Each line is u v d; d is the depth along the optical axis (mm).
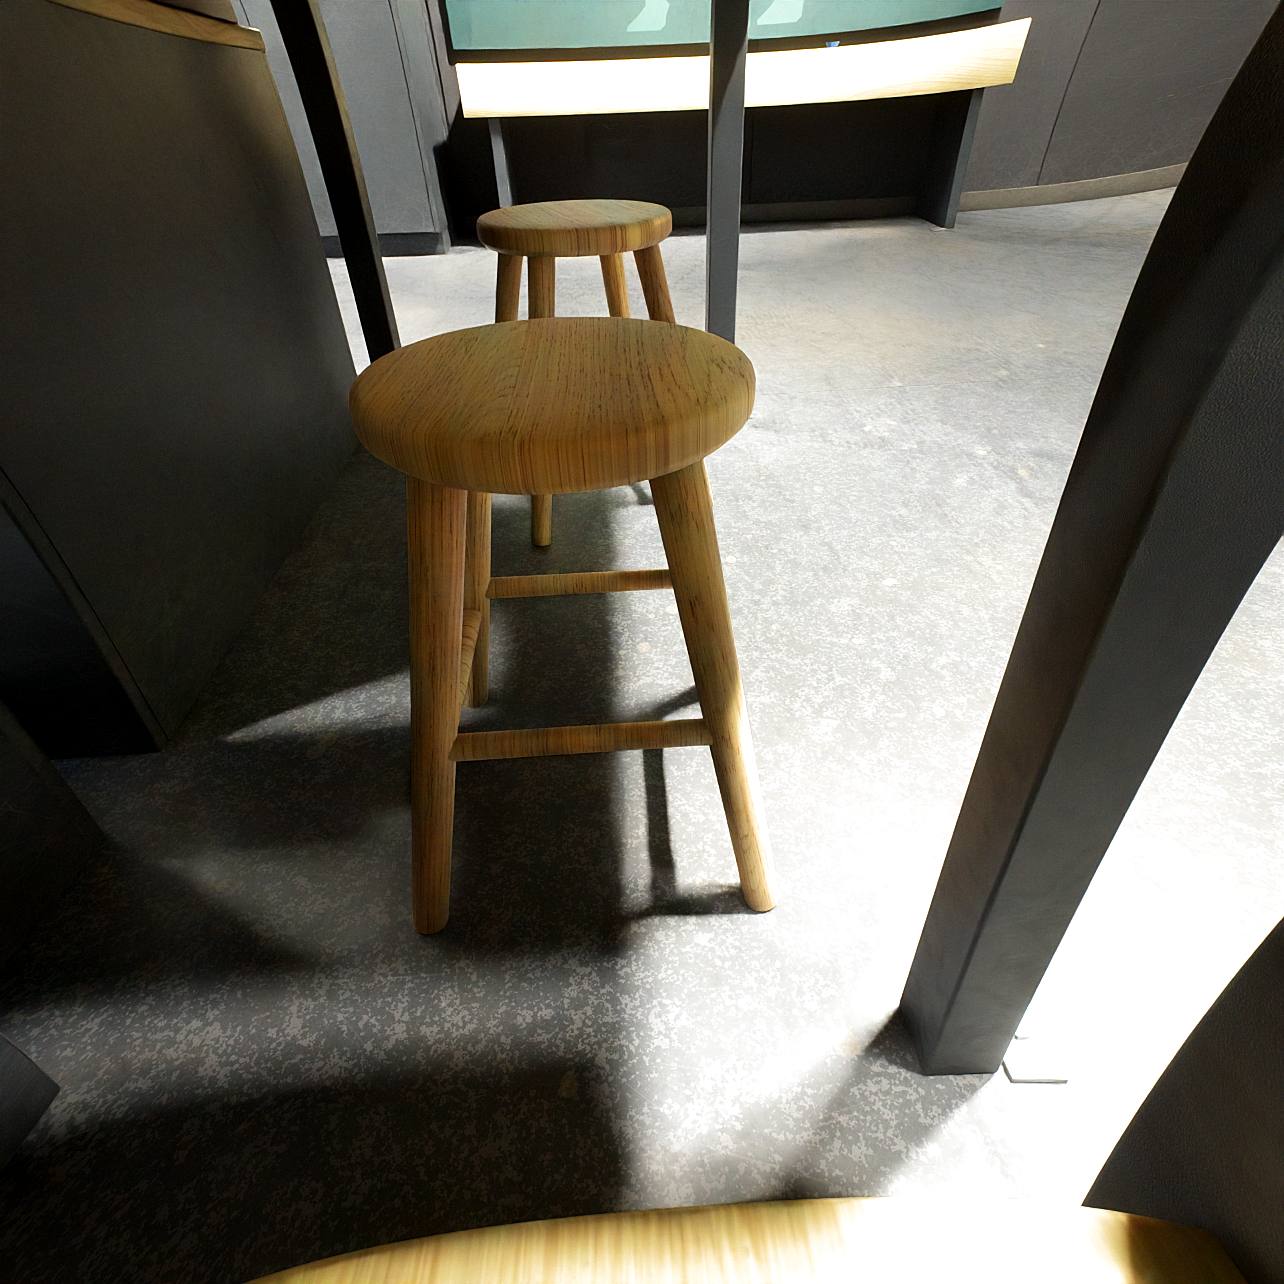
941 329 1917
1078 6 2995
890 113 3099
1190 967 572
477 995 566
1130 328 268
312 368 1237
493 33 2876
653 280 1015
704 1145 483
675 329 556
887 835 671
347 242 1273
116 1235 478
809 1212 275
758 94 2710
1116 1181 320
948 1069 507
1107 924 597
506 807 709
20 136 704
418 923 601
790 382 1643
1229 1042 252
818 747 759
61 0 798
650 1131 490
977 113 2805
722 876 641
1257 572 281
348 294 2429
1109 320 1916
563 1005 557
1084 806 355
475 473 404
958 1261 267
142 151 848
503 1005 559
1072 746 330
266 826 701
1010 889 391
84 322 723
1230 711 785
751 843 579
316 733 799
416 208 2803
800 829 678
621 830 683
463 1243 272
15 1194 502
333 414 1316
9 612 676
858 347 1824
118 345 763
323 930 613
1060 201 3319
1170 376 251
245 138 1076
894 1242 270
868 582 1000
